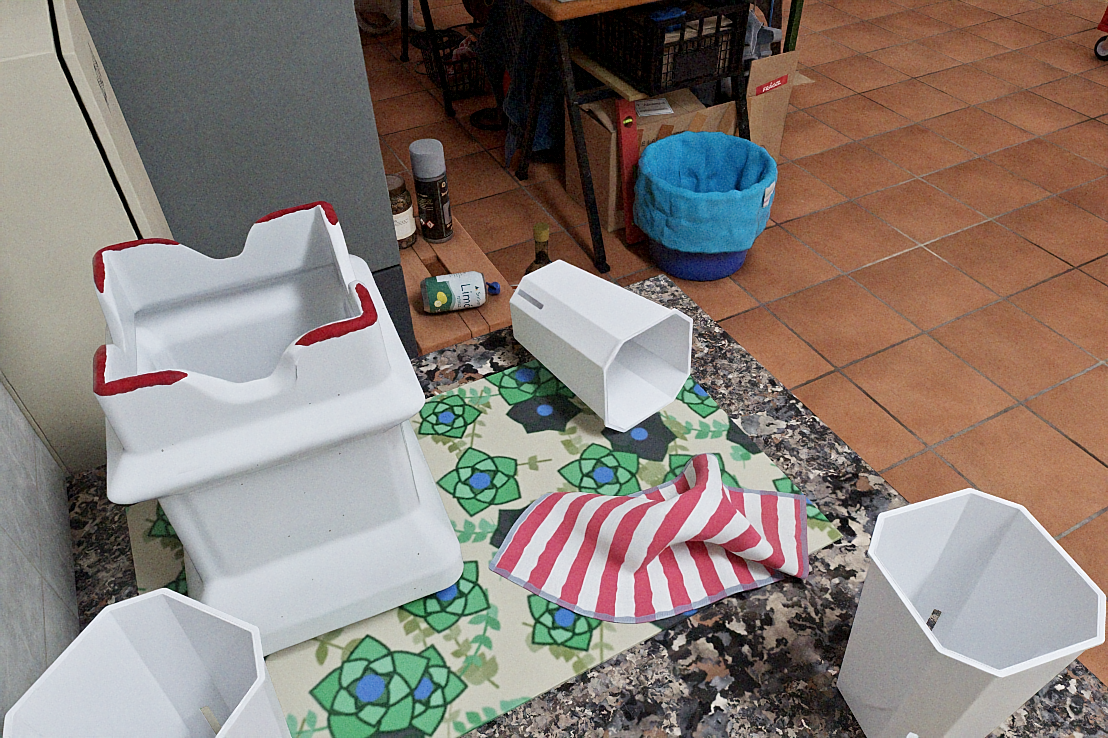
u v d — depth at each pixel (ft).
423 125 10.110
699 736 1.632
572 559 1.931
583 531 1.933
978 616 1.612
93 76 1.924
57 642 1.656
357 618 1.755
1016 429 6.137
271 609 1.643
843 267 7.726
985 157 9.290
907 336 6.960
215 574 1.580
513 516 2.034
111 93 2.418
